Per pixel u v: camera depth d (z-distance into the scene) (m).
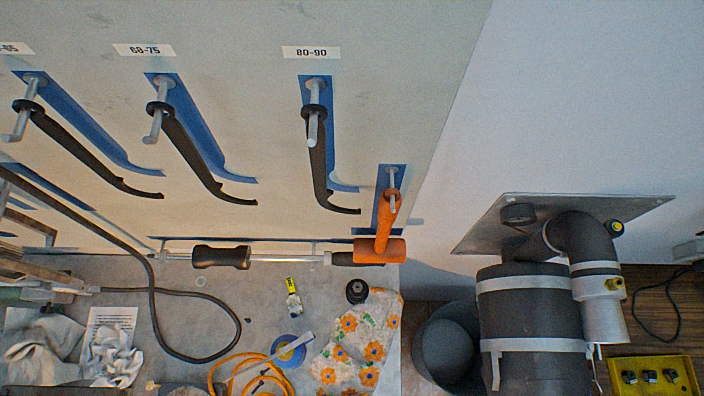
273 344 1.083
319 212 0.803
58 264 1.232
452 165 0.657
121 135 0.539
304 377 1.130
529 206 0.785
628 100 0.490
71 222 0.888
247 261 0.961
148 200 0.758
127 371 1.106
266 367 1.139
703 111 0.508
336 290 1.208
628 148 0.597
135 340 1.162
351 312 1.164
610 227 0.779
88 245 1.067
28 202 0.778
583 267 0.685
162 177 0.661
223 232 0.940
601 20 0.377
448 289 1.747
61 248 1.198
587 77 0.452
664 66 0.434
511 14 0.373
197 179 0.666
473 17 0.346
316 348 1.155
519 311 0.889
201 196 0.735
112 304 1.194
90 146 0.568
